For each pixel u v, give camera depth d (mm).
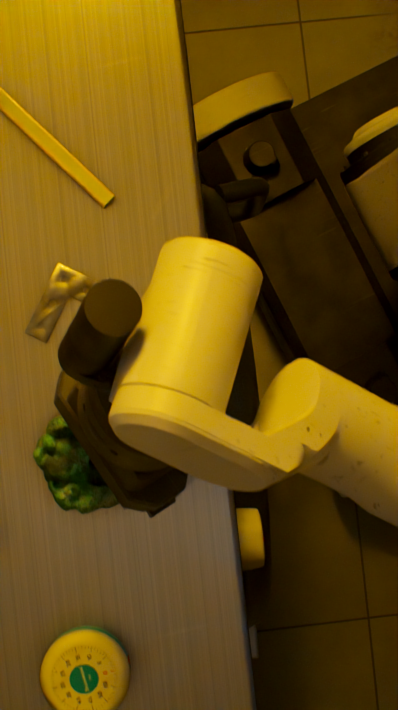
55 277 1114
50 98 1127
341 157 1972
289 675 2095
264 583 1407
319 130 1973
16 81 1127
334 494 2113
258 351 2122
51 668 1054
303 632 2099
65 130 1125
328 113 1975
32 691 1098
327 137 1973
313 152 1971
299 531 2108
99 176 1124
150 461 917
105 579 1105
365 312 1937
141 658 1102
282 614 2100
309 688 2094
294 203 1944
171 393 803
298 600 2102
